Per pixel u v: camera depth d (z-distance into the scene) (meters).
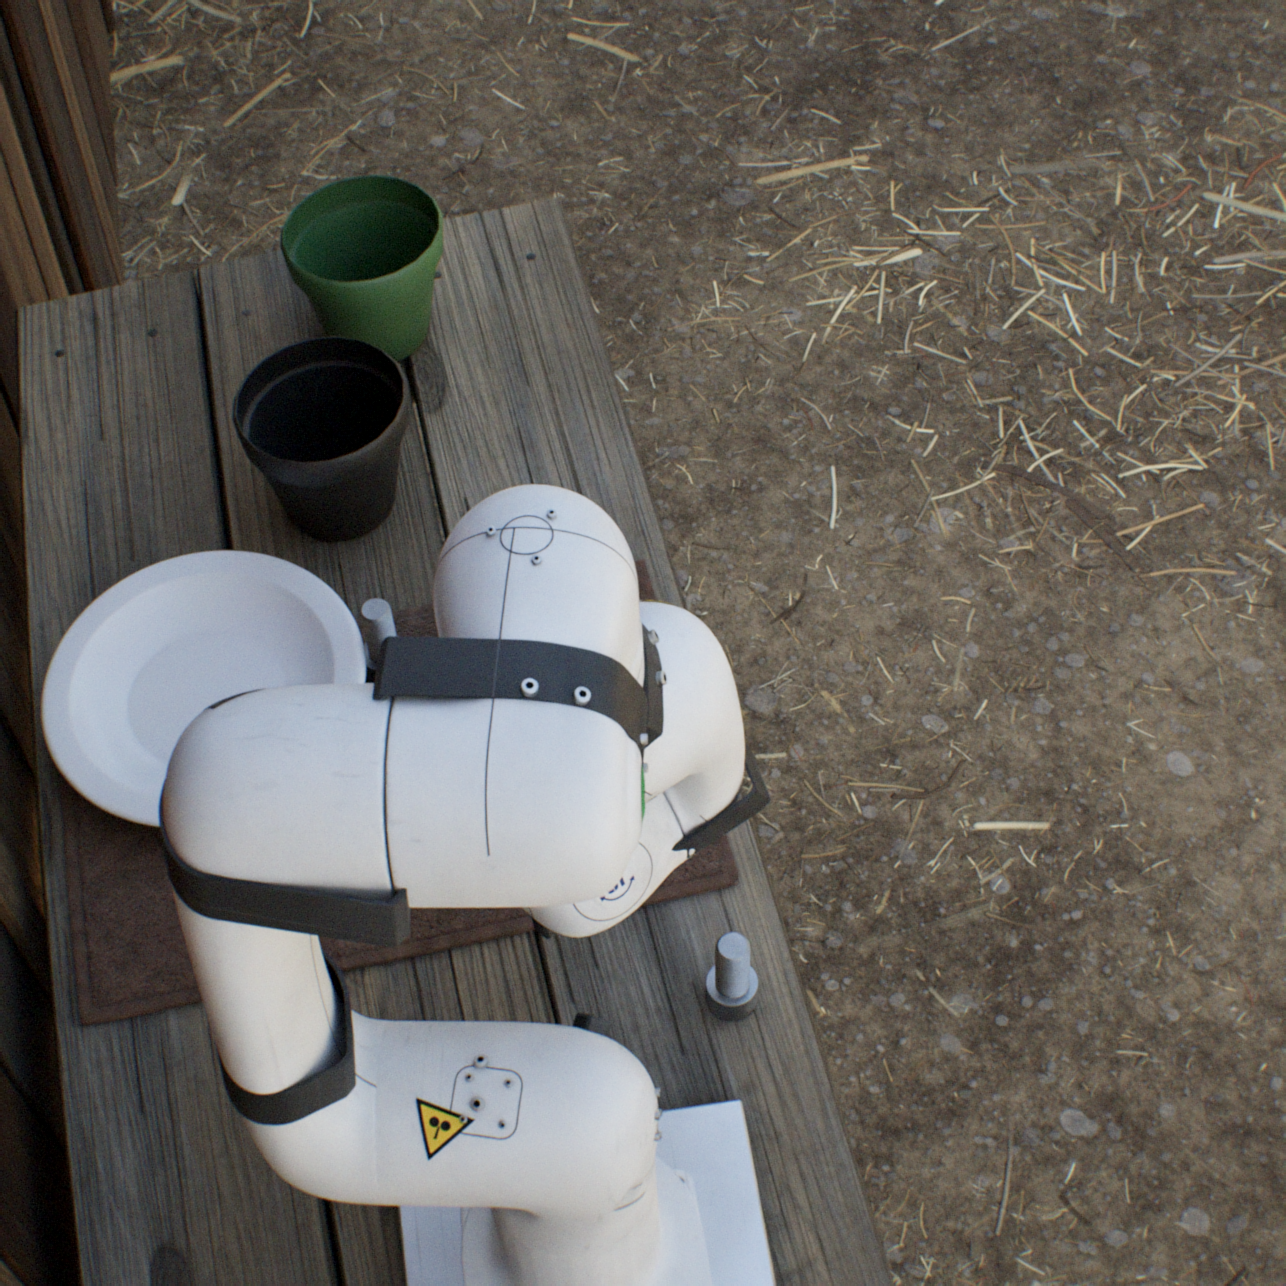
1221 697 2.195
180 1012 1.170
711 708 0.858
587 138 2.790
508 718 0.687
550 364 1.473
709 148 2.769
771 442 2.437
